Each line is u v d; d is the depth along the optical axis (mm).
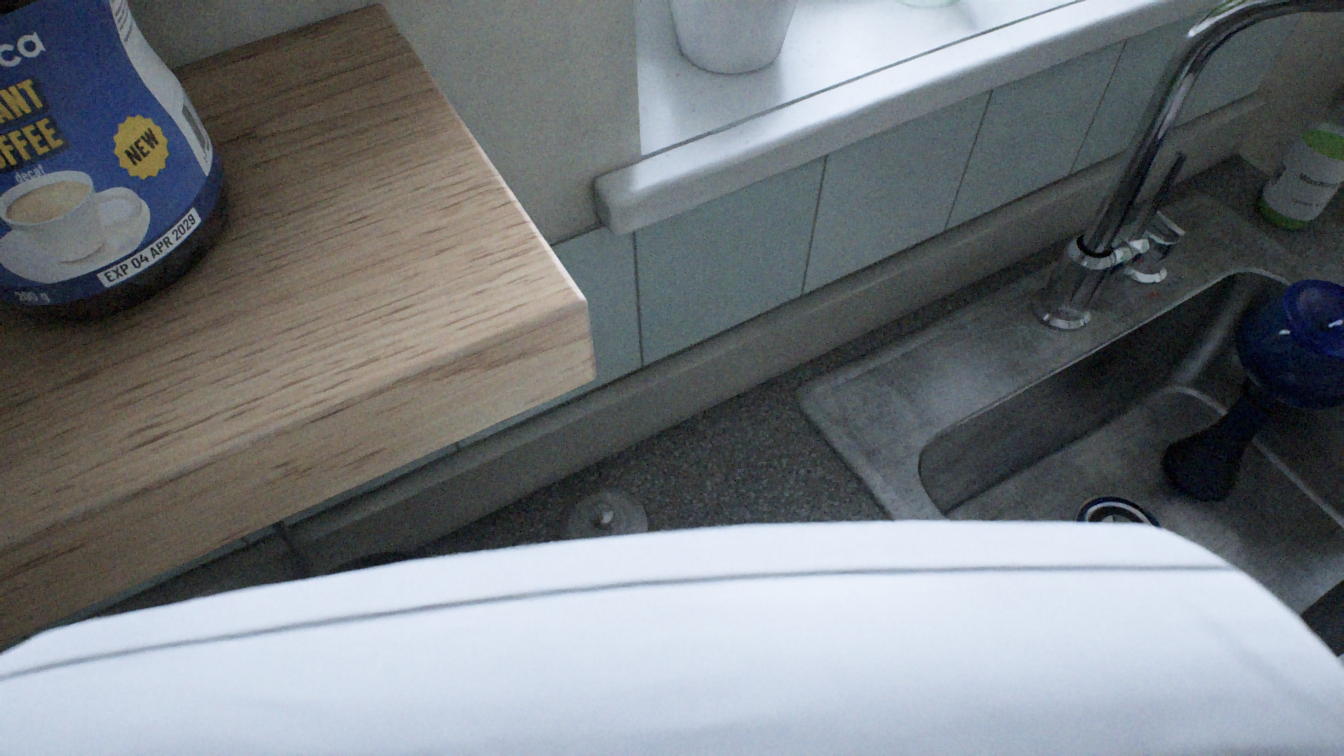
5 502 198
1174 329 805
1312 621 710
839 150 567
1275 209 815
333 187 270
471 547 623
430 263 248
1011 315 754
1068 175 763
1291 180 788
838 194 603
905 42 551
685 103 514
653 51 550
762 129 496
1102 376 784
